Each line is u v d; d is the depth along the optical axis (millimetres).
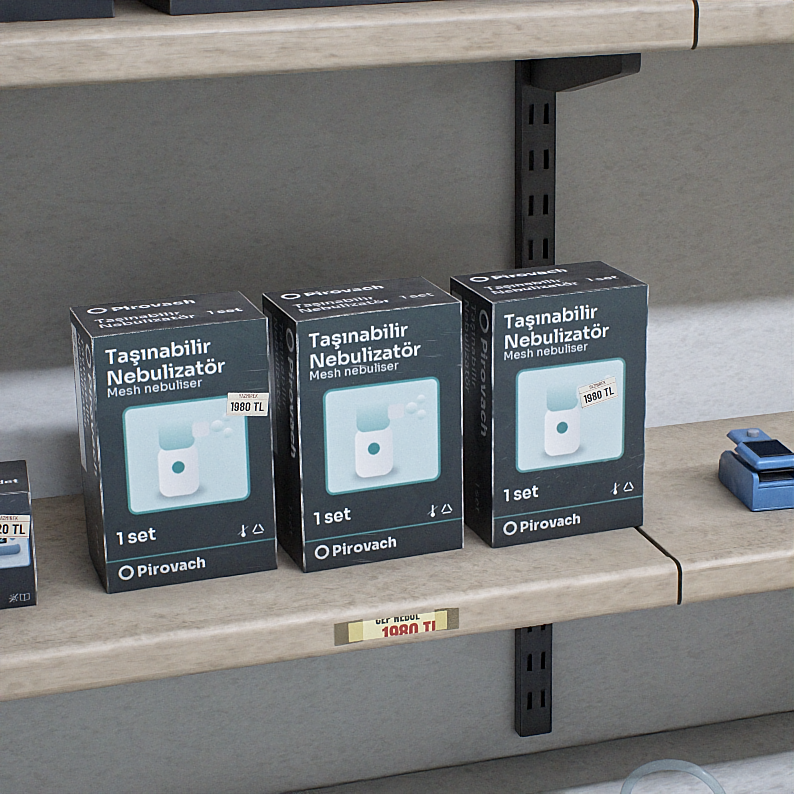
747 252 1407
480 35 1025
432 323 1138
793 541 1190
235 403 1122
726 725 1510
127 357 1093
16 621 1096
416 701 1435
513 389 1160
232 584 1141
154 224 1273
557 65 1254
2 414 1280
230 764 1405
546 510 1192
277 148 1282
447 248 1338
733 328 1422
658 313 1401
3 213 1242
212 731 1393
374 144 1301
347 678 1413
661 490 1281
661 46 1058
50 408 1288
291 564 1169
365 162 1303
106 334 1089
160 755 1387
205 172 1273
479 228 1341
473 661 1440
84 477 1166
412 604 1114
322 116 1285
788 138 1390
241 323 1109
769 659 1518
